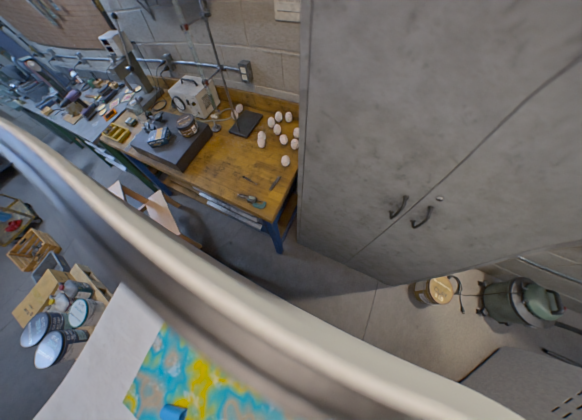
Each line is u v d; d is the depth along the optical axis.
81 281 1.451
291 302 1.466
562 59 0.197
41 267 1.546
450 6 0.207
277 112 1.027
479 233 0.531
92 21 1.035
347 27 0.296
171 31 0.932
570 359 1.109
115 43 0.890
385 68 0.324
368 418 0.084
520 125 0.267
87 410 0.607
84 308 1.161
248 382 0.090
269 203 0.854
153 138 0.918
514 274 1.233
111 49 0.943
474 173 0.393
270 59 0.873
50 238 1.765
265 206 0.848
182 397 0.640
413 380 0.153
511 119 0.269
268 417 0.608
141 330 0.753
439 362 1.194
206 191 0.924
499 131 0.295
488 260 0.608
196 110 1.089
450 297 1.189
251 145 1.014
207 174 0.947
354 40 0.310
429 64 0.281
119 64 0.997
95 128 1.239
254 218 1.026
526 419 0.716
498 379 0.928
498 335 1.212
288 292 1.500
